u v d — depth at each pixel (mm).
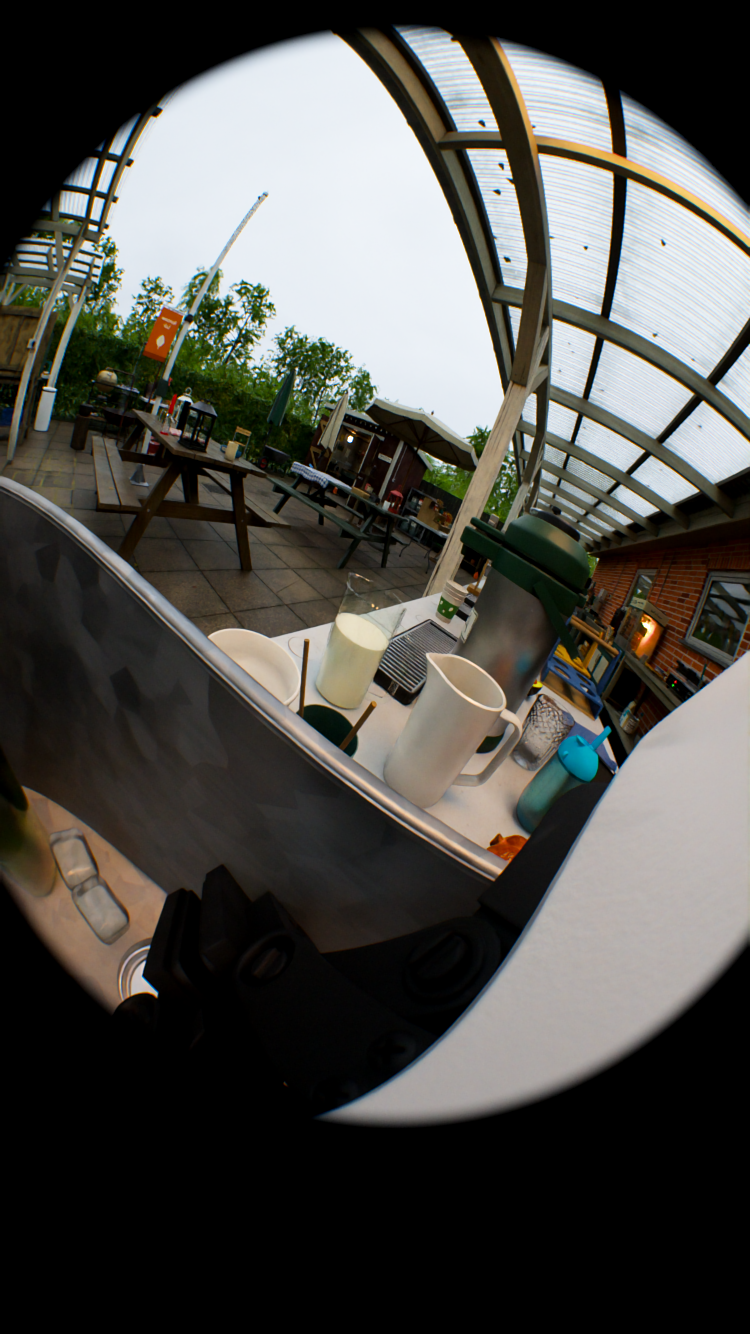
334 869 59
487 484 1389
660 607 2984
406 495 9616
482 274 1152
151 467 3156
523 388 1278
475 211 809
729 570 1605
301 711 226
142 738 73
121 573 68
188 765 71
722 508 1367
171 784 74
